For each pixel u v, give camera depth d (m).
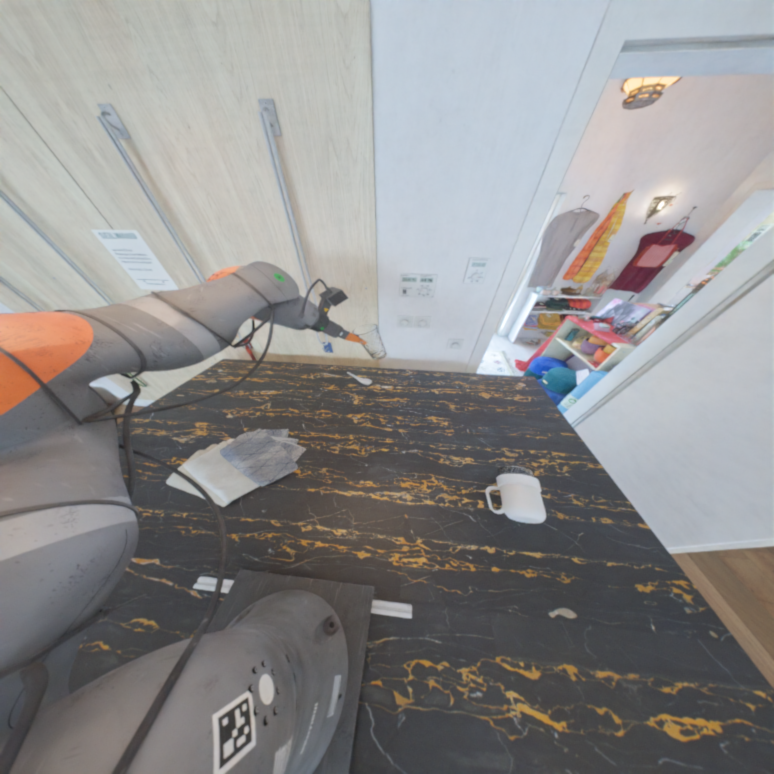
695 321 1.033
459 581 0.482
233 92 0.632
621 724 0.343
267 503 0.615
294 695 0.215
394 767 0.313
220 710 0.148
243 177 0.771
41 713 0.149
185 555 0.514
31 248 1.039
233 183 0.786
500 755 0.321
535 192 0.739
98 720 0.133
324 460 0.733
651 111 1.893
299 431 0.838
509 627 0.426
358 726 0.339
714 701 0.361
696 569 1.133
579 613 0.443
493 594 0.465
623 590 0.473
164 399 0.987
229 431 0.834
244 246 0.942
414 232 0.865
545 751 0.324
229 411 0.927
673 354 1.105
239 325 0.392
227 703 0.152
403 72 0.593
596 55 0.541
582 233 2.519
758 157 2.026
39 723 0.139
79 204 0.882
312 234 0.884
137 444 0.778
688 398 1.026
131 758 0.120
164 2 0.538
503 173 0.719
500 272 0.944
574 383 1.972
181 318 0.324
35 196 0.876
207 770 0.128
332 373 1.186
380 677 0.376
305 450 0.766
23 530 0.162
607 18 0.506
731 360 0.903
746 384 0.856
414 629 0.422
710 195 2.238
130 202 0.860
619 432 1.333
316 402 0.982
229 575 0.485
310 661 0.310
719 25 0.500
